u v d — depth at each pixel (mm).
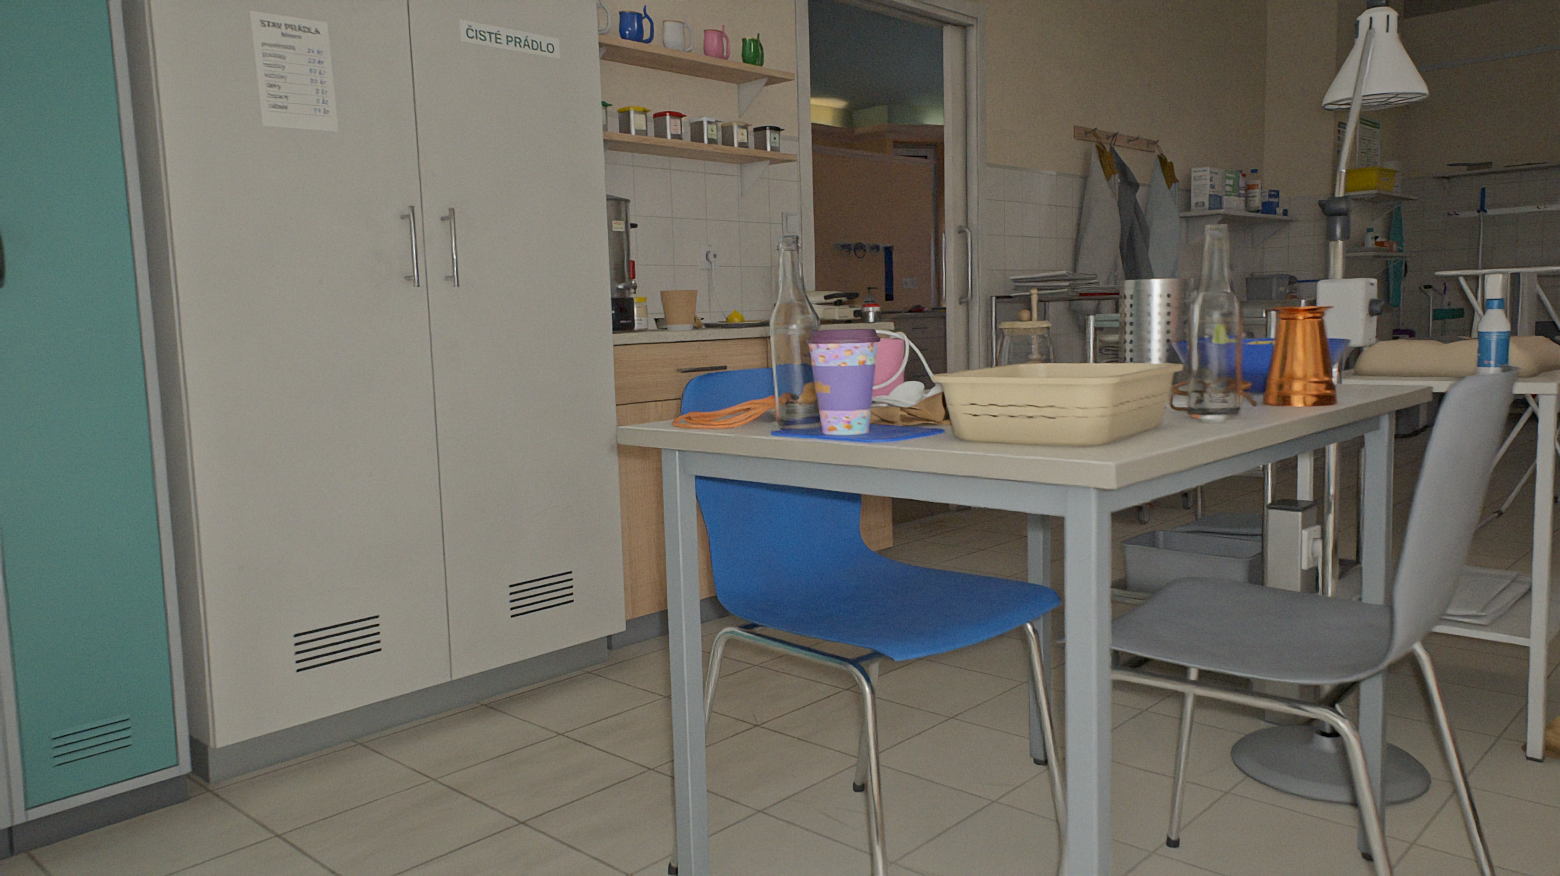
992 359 4937
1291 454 1473
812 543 1928
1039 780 2148
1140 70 5872
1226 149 6712
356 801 2149
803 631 1563
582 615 2807
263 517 2229
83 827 2057
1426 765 2179
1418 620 1316
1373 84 2092
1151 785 2114
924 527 4642
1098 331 5697
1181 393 1425
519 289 2626
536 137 2640
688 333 3091
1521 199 8216
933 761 2250
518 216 2615
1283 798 2048
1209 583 1765
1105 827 1118
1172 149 6193
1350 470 5841
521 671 2768
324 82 2273
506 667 2736
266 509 2232
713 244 3731
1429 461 1220
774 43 3904
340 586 2350
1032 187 5172
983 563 3963
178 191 2089
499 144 2569
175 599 2127
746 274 3862
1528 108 8140
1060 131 5325
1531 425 7551
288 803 2152
